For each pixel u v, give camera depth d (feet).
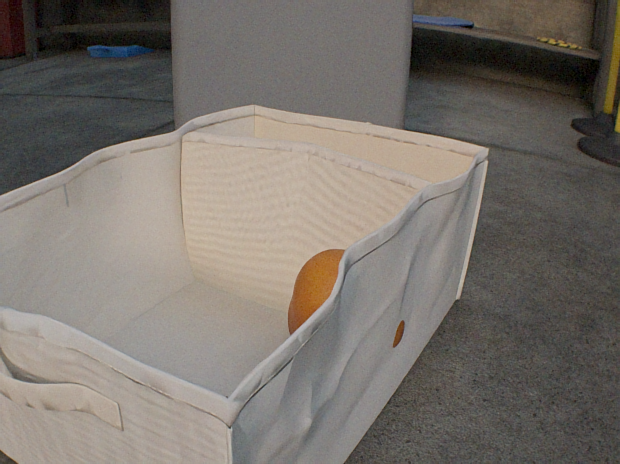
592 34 6.210
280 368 0.990
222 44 2.660
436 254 1.867
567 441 1.633
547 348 2.057
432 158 2.154
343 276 1.236
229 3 2.556
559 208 3.275
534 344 2.080
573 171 3.936
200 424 0.930
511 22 6.732
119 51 8.119
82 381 1.071
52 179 1.700
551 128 5.053
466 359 2.008
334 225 1.999
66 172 1.740
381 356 1.655
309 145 1.996
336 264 1.641
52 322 1.029
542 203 3.328
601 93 5.521
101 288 2.056
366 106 2.867
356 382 1.532
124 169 2.031
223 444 0.921
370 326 1.502
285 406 1.095
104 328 2.060
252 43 2.668
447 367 1.970
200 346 2.043
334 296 1.119
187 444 0.981
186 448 0.990
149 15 8.811
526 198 3.385
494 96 6.161
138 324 2.151
